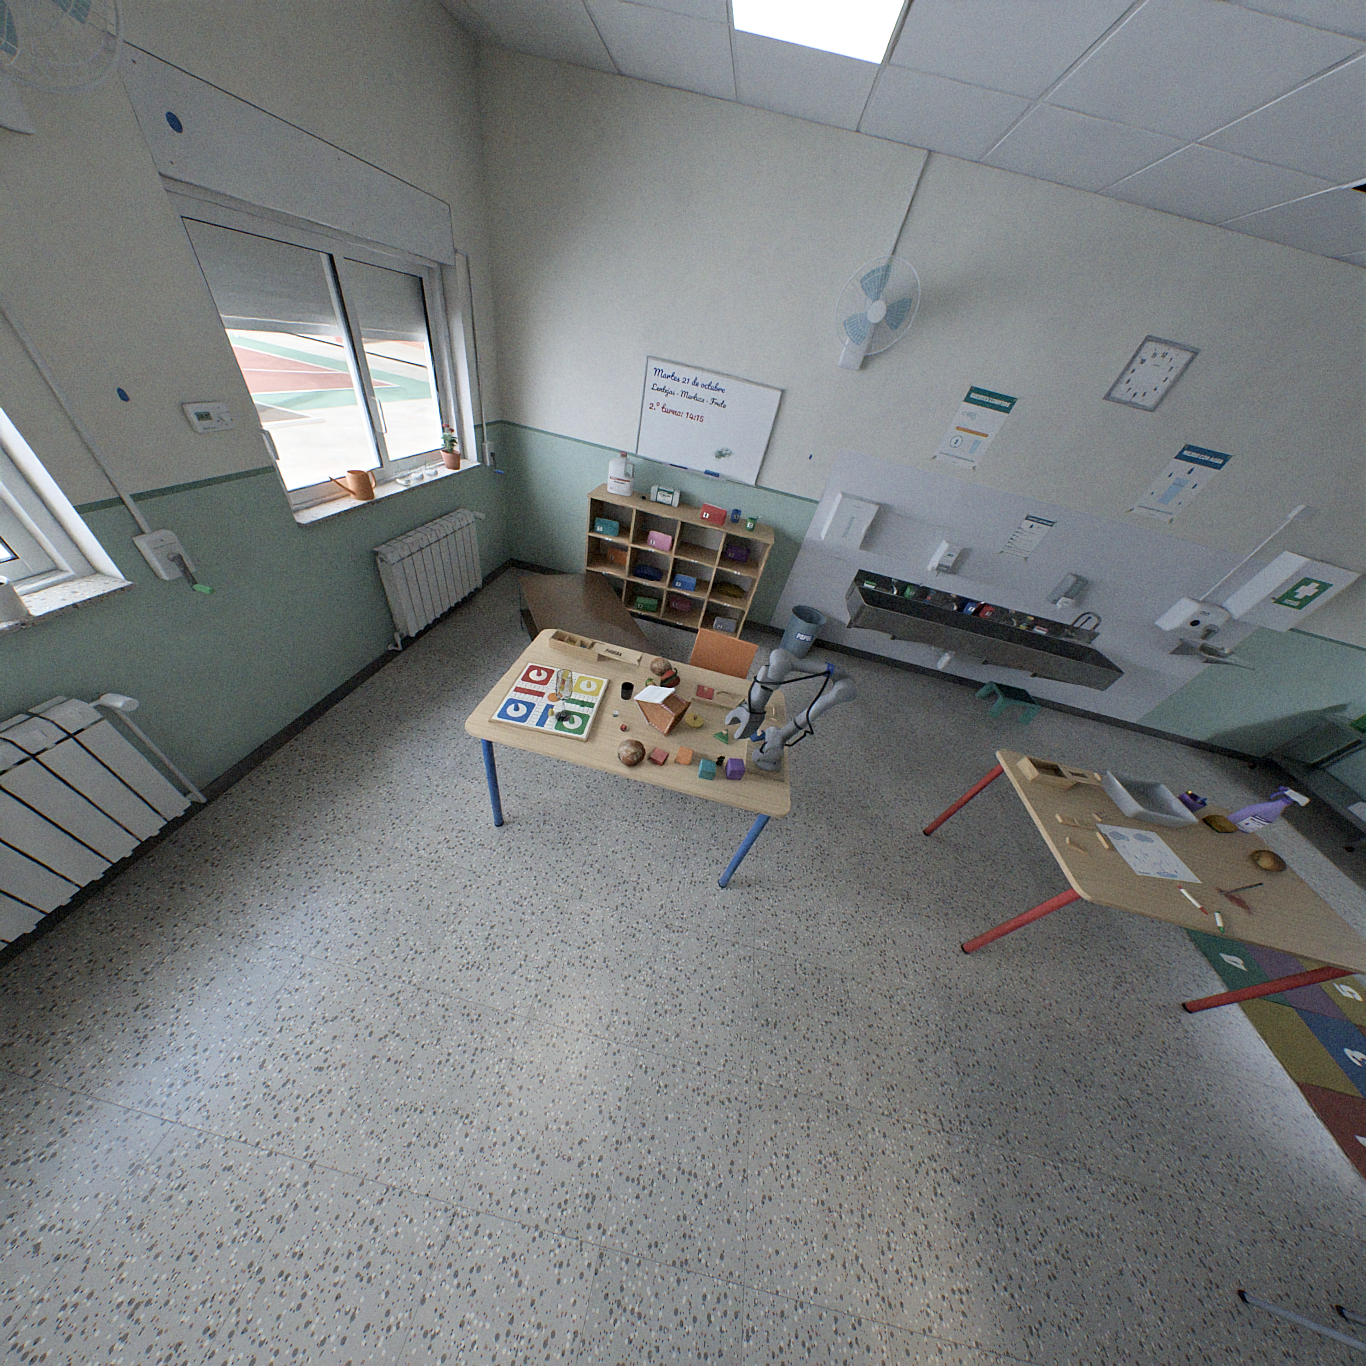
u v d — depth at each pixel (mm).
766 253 2242
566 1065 1316
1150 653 3195
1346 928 1474
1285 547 2612
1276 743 3462
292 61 1337
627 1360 949
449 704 2369
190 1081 1146
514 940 1550
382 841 1731
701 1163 1208
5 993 1204
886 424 2615
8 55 877
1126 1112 1488
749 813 2186
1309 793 3414
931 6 1225
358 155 1608
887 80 1565
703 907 1771
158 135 1113
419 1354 909
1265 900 1504
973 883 2115
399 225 1856
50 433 1074
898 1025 1569
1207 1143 1459
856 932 1811
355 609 2190
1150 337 2156
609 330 2577
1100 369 2276
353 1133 1131
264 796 1780
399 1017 1328
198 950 1359
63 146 974
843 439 2707
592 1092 1280
